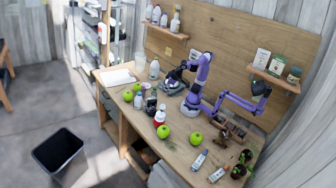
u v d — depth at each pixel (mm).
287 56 626
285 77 632
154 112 957
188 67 743
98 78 1300
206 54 847
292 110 602
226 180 511
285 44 632
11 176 856
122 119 1099
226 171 558
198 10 1087
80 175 1057
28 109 1720
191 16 1146
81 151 997
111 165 1250
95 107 2025
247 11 810
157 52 1528
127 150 1446
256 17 756
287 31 617
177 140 772
